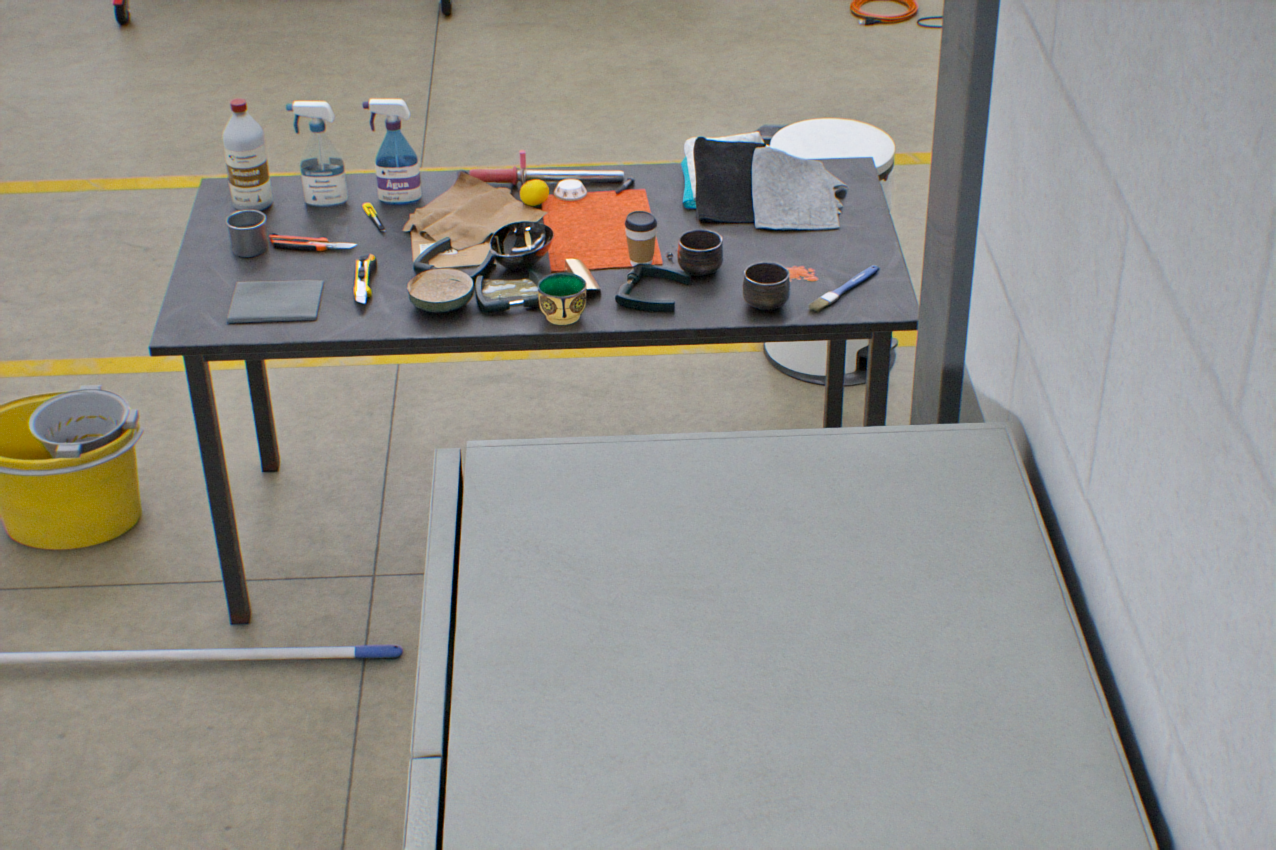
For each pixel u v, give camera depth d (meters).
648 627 1.157
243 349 3.686
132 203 5.743
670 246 3.961
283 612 4.174
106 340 5.107
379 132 6.111
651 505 1.258
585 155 5.953
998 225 1.397
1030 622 1.155
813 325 3.703
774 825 1.023
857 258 3.907
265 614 4.169
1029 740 1.073
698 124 6.119
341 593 4.224
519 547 1.224
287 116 6.218
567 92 6.333
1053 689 1.107
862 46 6.598
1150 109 1.015
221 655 4.018
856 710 1.095
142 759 3.810
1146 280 1.033
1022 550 1.212
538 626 1.160
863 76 6.397
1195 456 0.960
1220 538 0.926
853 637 1.147
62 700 3.955
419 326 3.719
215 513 3.970
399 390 4.885
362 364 4.988
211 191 4.195
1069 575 1.224
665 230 4.017
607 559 1.212
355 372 4.958
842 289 3.786
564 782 1.052
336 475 4.587
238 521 4.445
